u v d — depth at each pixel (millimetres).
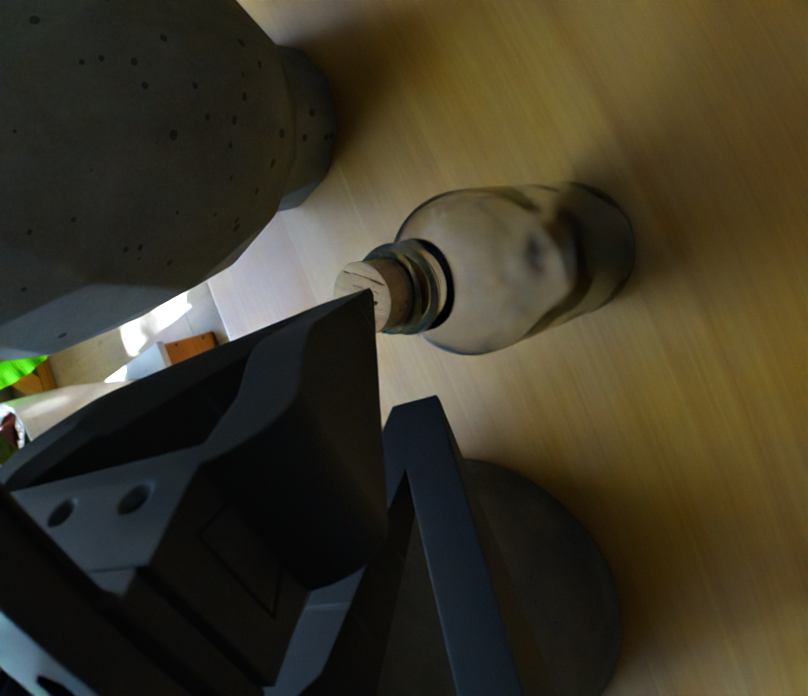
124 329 1756
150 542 66
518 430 270
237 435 74
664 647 251
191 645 66
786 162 198
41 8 167
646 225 228
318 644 130
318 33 285
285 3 292
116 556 66
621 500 251
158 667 62
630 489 249
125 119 184
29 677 58
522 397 266
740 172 206
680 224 221
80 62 174
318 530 78
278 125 240
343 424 87
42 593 55
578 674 226
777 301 208
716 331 221
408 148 273
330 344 98
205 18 213
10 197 166
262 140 233
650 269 230
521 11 235
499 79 246
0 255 172
